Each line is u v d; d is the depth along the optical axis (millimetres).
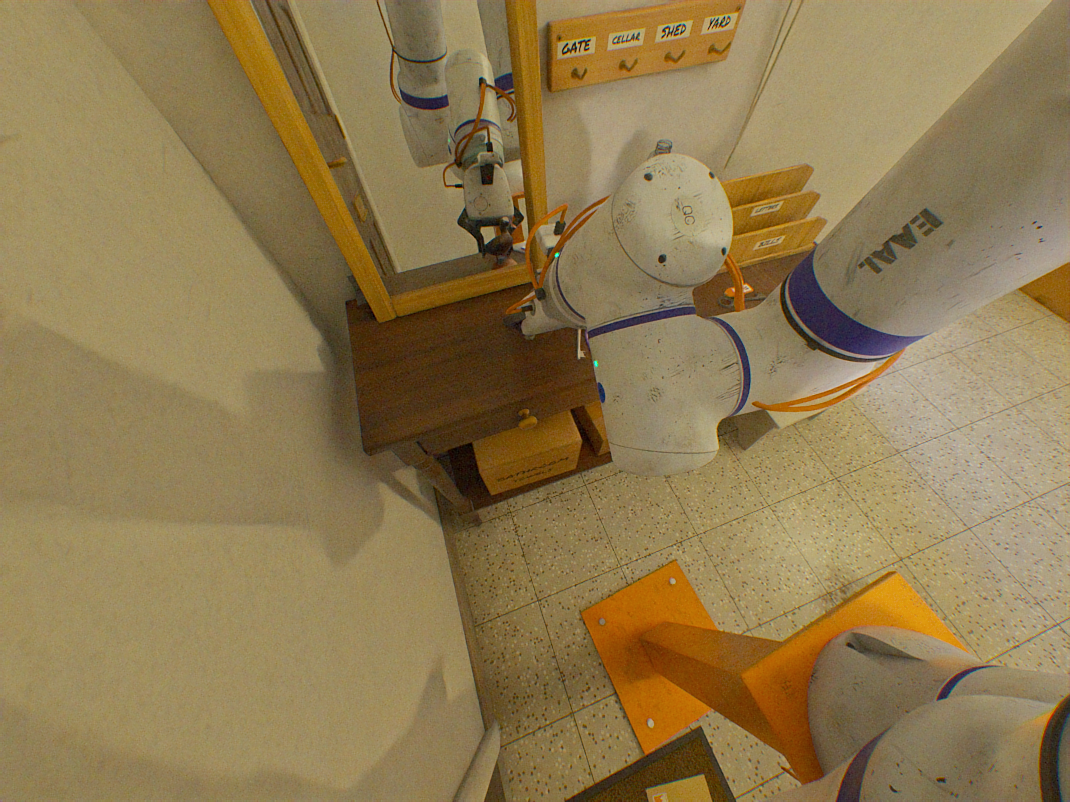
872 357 266
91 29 359
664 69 550
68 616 201
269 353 487
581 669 1074
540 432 971
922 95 781
